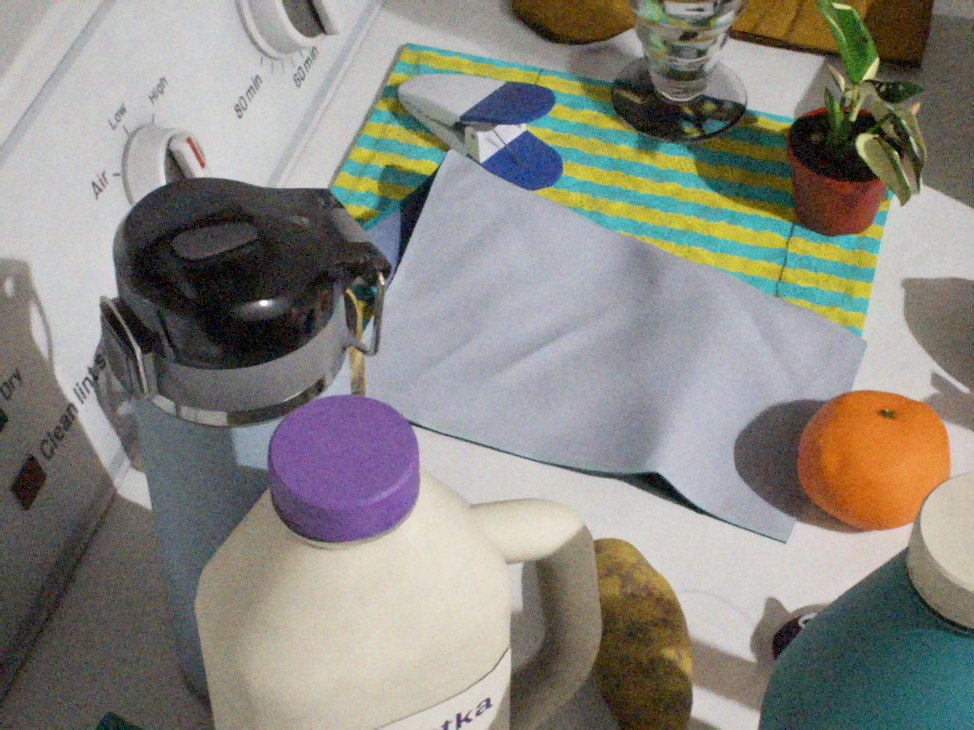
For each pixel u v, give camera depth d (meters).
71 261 0.929
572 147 1.116
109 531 0.942
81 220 0.936
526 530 0.714
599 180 1.099
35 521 0.900
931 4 1.196
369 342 1.010
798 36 1.172
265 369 0.703
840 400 0.941
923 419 0.929
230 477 0.740
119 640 0.901
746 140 1.121
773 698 0.648
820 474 0.922
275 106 1.090
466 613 0.685
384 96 1.144
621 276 1.034
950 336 1.027
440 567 0.674
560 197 1.089
